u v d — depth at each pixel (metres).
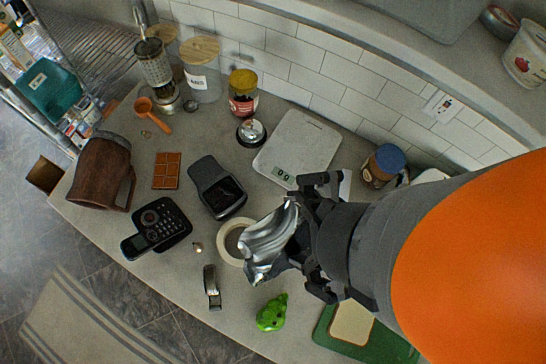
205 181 0.625
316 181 0.261
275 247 0.337
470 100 0.222
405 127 0.587
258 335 0.529
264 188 0.655
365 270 0.144
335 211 0.222
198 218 0.627
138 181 0.662
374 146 0.700
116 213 0.630
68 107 0.659
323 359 0.506
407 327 0.108
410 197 0.136
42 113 0.551
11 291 1.345
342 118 0.693
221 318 0.543
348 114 0.667
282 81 0.695
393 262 0.121
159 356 1.257
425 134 0.565
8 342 1.215
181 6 0.618
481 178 0.093
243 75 0.629
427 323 0.091
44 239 1.488
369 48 0.250
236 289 0.567
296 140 0.684
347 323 0.515
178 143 0.702
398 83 0.498
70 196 0.528
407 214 0.126
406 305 0.107
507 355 0.052
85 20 0.840
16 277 1.383
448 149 0.554
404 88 0.499
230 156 0.687
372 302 0.135
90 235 0.608
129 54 0.986
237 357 1.268
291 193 0.329
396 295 0.115
